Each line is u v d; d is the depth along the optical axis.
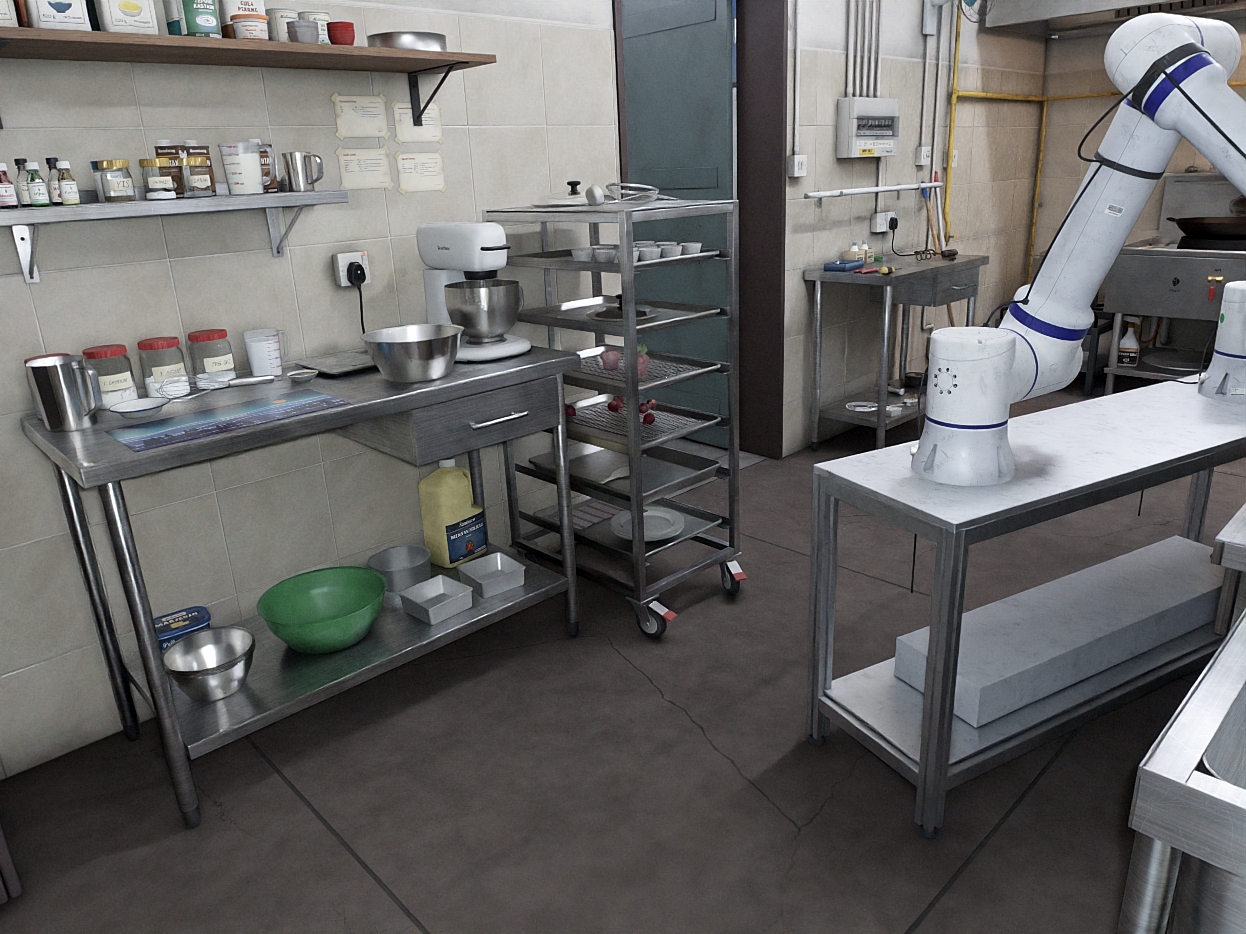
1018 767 1.938
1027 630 2.017
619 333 2.317
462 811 1.885
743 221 3.828
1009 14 4.384
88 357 1.920
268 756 2.094
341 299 2.401
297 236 2.282
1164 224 4.889
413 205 2.496
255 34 1.891
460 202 2.601
